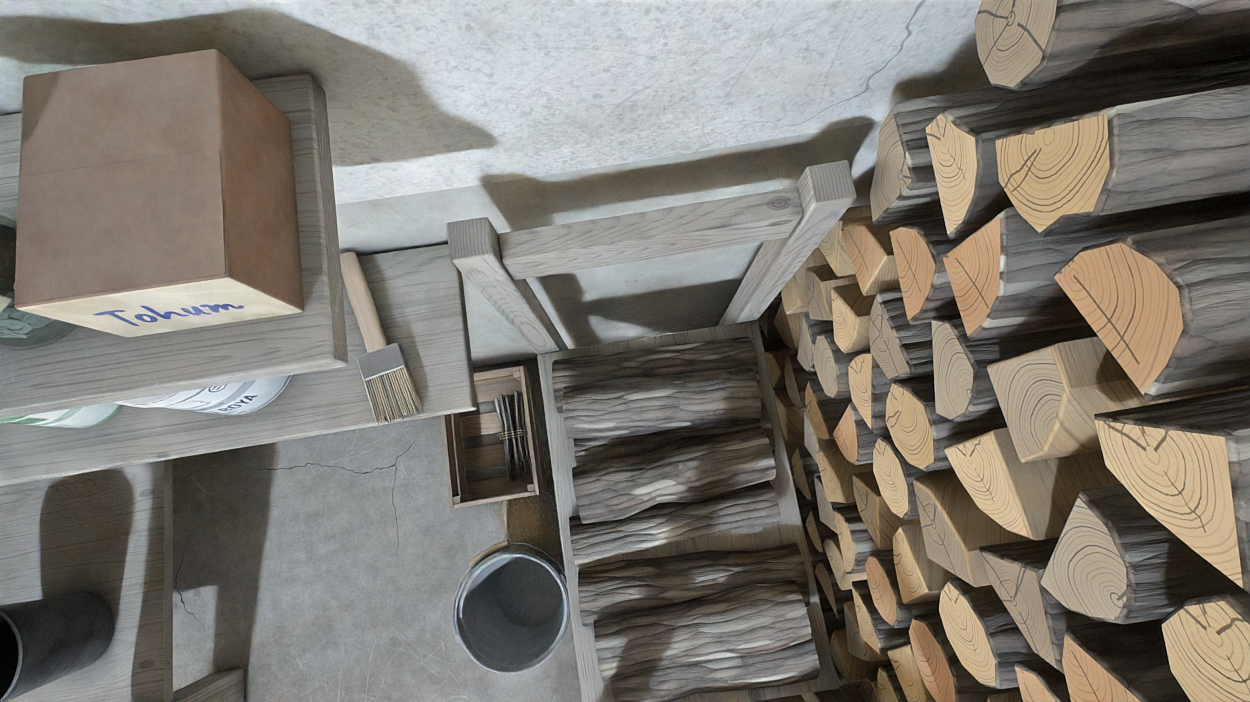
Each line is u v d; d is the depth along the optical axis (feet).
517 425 4.601
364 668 4.439
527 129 1.712
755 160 2.115
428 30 1.307
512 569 4.538
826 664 2.889
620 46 1.444
